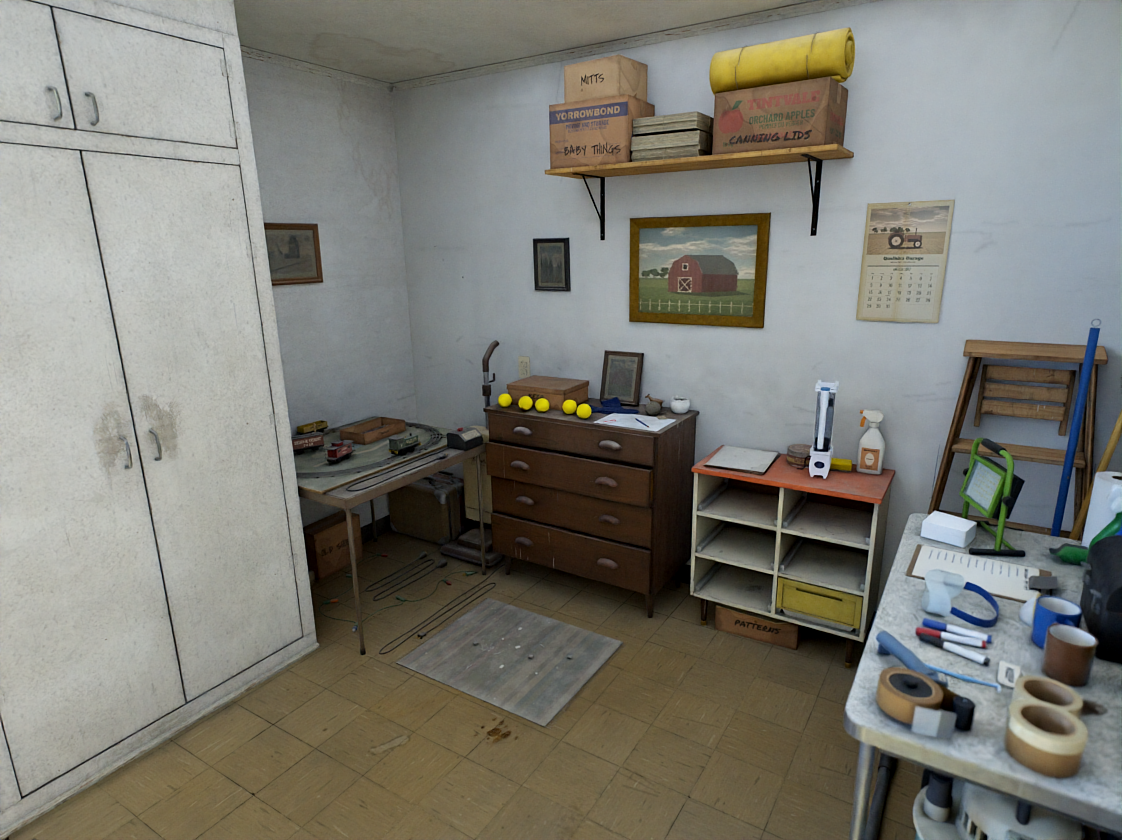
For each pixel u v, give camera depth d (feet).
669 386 10.248
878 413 8.459
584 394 10.719
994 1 7.206
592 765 7.136
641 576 9.523
